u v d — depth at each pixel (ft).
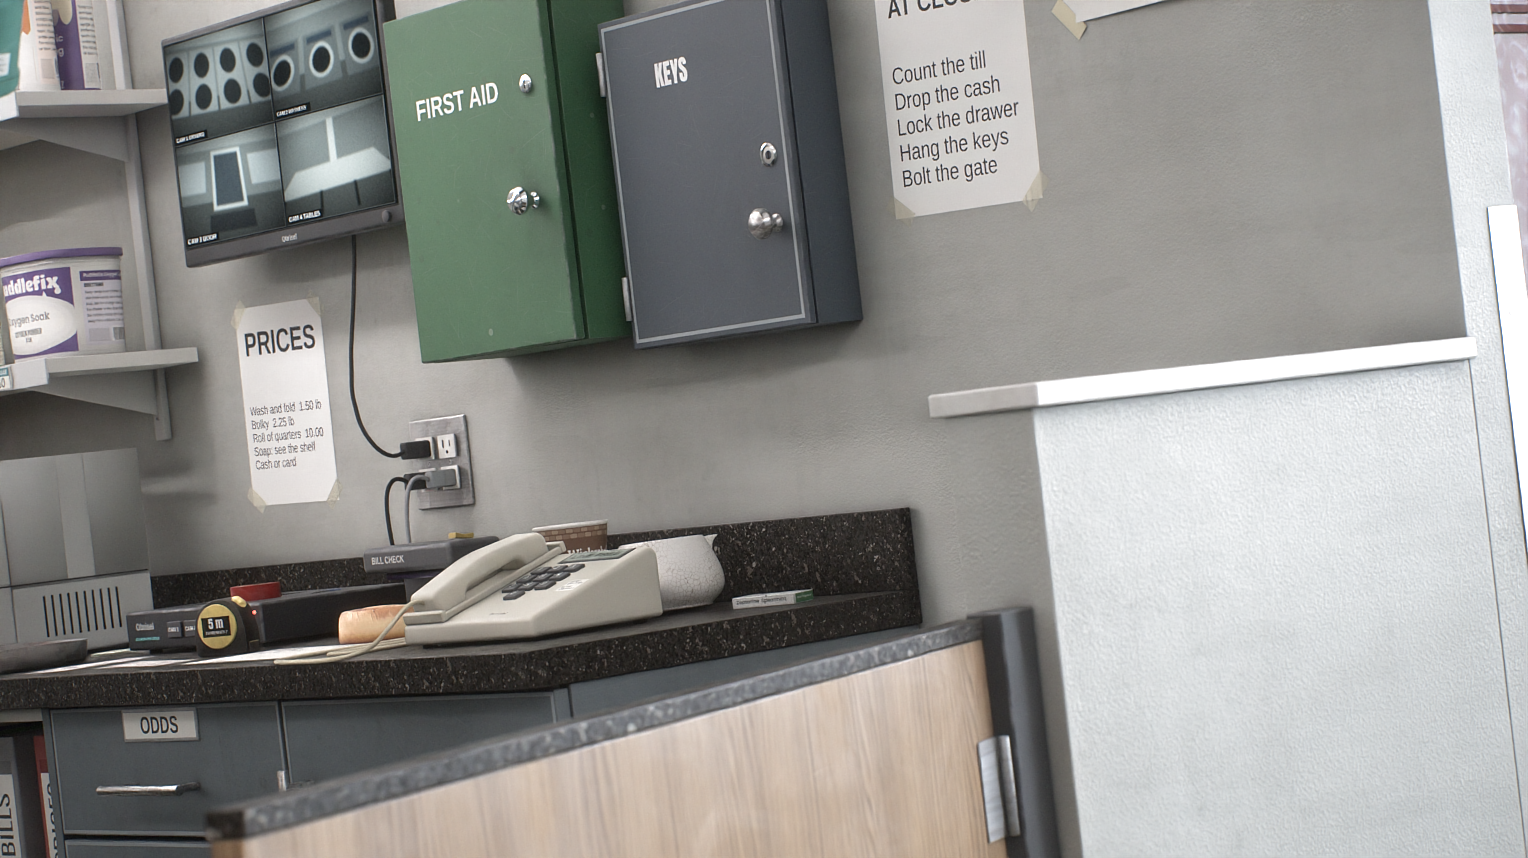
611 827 6.954
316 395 14.700
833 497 12.365
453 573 11.864
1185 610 9.282
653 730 7.166
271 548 15.059
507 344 13.011
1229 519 9.440
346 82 13.849
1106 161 11.266
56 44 15.341
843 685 8.062
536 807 6.685
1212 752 9.310
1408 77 10.342
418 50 13.275
